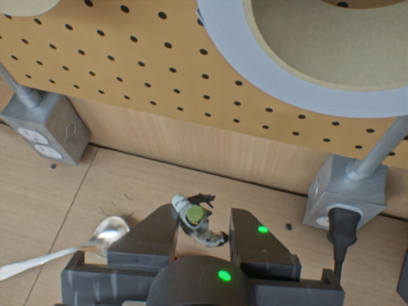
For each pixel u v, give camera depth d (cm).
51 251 43.7
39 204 46.6
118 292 18.6
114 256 19.2
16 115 37.9
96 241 43.6
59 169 48.8
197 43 23.1
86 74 30.2
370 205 32.0
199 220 23.8
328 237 33.6
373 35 15.2
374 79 13.9
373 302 39.4
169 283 16.2
